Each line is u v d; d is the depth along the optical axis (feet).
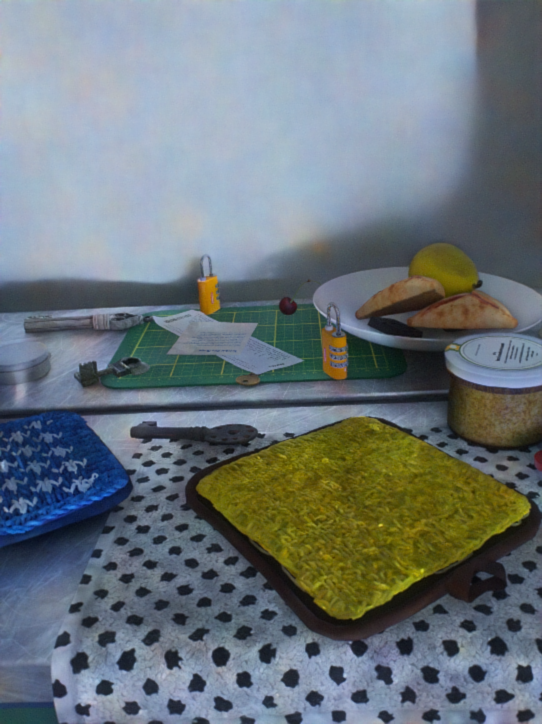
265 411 2.007
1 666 1.209
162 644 1.201
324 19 2.803
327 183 3.058
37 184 3.090
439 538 1.359
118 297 3.289
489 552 1.334
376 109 2.933
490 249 3.156
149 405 2.105
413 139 2.977
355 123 2.957
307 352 2.365
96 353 2.490
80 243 3.191
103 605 1.298
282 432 1.861
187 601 1.296
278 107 2.939
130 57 2.876
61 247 3.201
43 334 2.702
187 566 1.387
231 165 3.038
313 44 2.840
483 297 2.297
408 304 2.372
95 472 1.627
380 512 1.445
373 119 2.949
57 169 3.063
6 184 3.094
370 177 3.043
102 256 3.213
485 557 1.324
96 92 2.933
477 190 3.054
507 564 1.339
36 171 3.068
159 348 2.475
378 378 2.162
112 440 1.902
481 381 1.638
